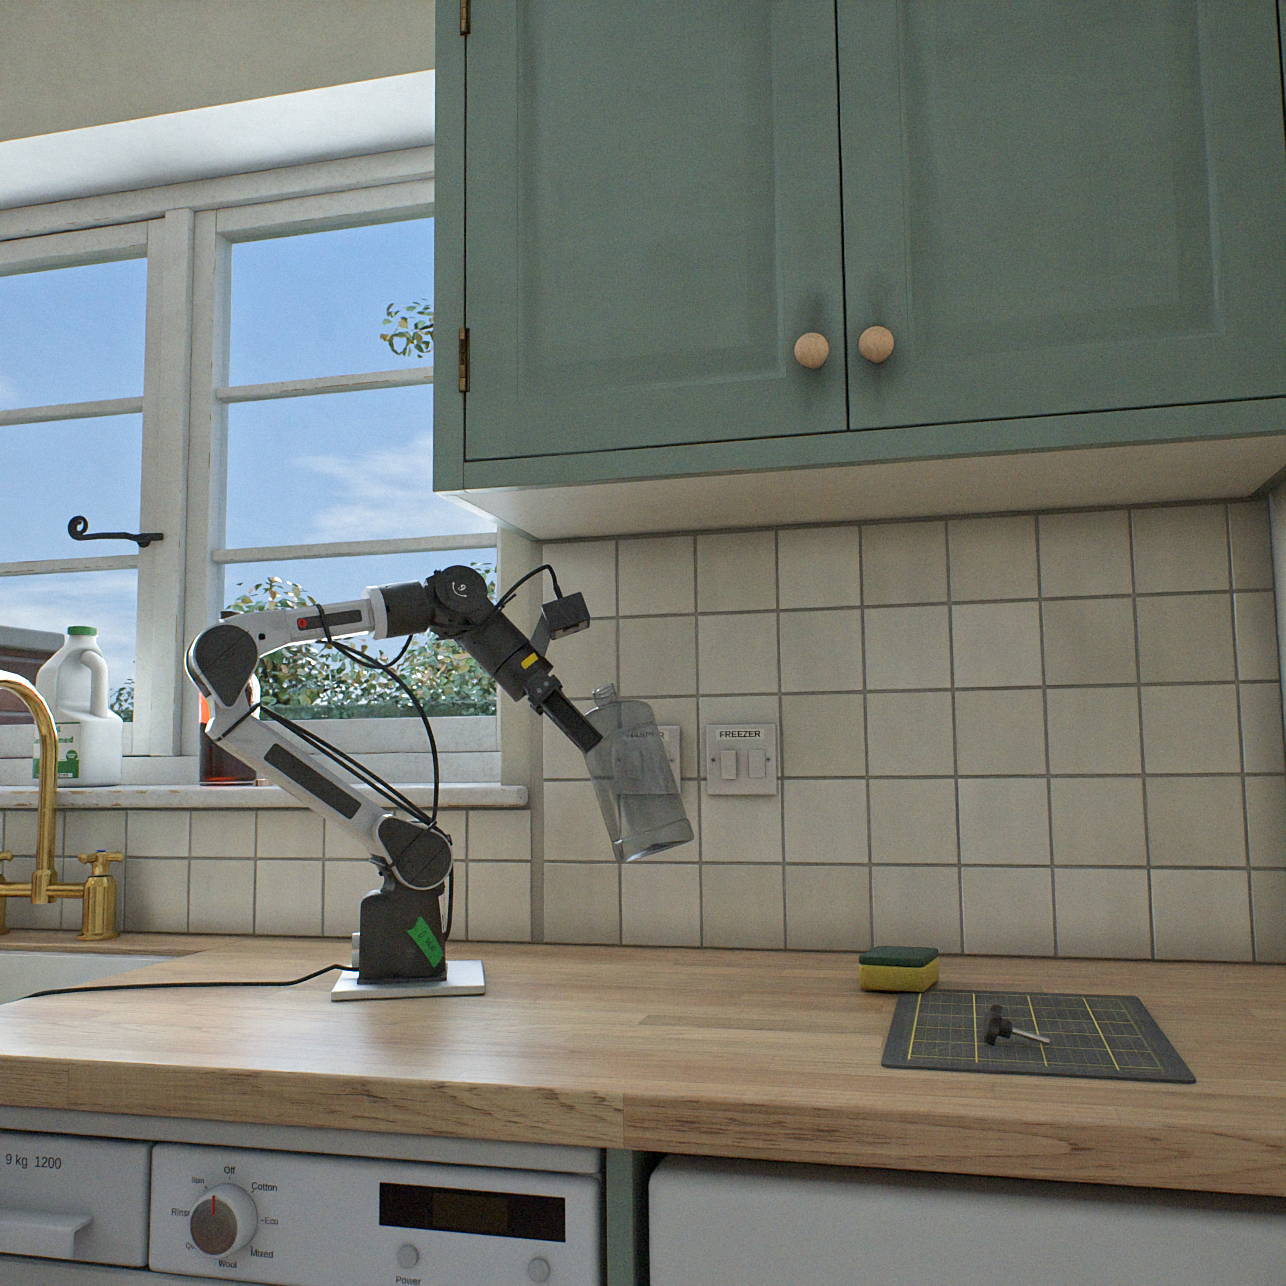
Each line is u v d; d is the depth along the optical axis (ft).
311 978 4.168
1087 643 4.443
